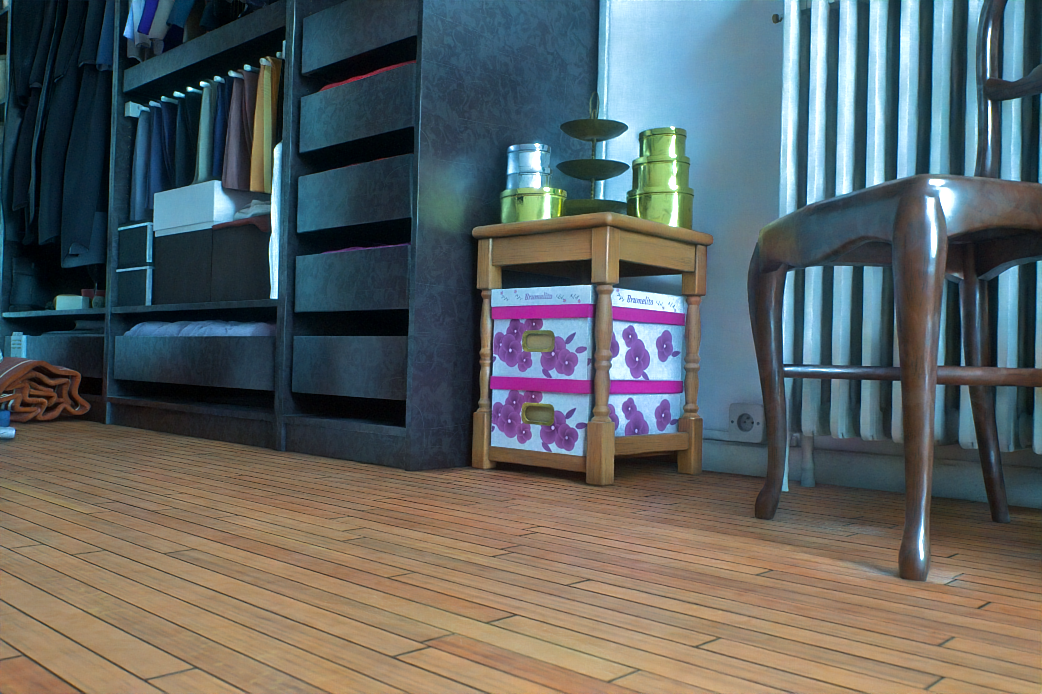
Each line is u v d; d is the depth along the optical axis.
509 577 0.990
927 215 1.011
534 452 1.883
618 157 2.291
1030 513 1.557
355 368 2.060
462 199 2.006
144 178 2.912
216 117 2.578
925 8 1.646
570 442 1.821
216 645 0.731
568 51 2.257
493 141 2.073
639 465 2.144
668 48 2.198
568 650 0.744
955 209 1.018
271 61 2.399
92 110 3.053
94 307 3.145
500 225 1.941
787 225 1.292
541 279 2.194
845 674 0.703
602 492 1.670
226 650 0.719
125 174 2.960
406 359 1.946
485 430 1.971
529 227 1.882
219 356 2.470
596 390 1.772
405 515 1.366
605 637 0.781
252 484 1.652
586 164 2.057
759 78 2.031
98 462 1.918
